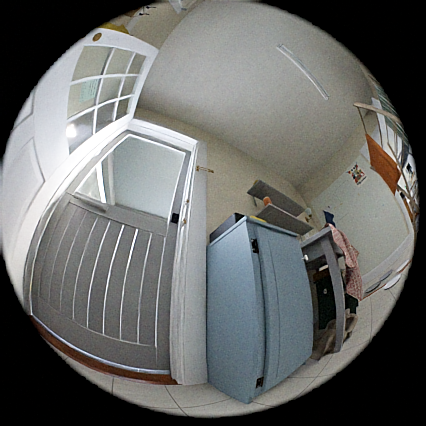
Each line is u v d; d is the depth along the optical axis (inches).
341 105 39.01
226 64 40.21
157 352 13.35
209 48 31.99
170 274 26.30
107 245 22.71
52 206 16.14
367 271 29.59
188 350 12.70
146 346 13.41
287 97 50.70
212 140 68.95
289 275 15.55
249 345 8.93
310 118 57.45
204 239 28.57
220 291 18.36
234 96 55.70
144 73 27.68
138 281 22.13
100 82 13.27
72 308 9.81
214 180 45.22
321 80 31.91
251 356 7.58
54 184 14.49
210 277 22.48
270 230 21.02
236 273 16.86
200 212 32.62
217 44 29.59
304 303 13.43
